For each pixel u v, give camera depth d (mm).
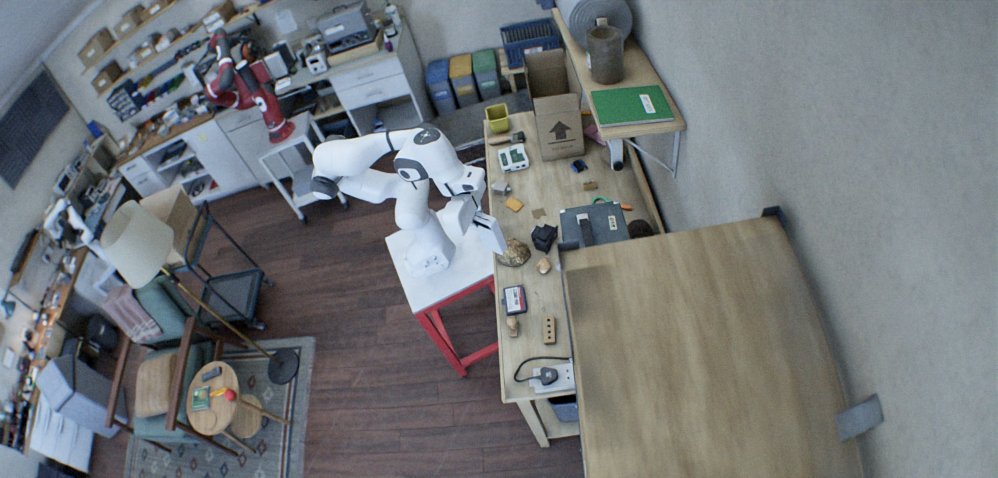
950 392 236
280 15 2939
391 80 2921
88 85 2974
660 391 521
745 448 446
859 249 419
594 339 585
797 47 464
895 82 286
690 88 959
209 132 3136
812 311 516
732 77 713
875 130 345
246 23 2936
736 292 569
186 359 2071
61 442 2113
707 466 449
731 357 519
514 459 2021
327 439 2264
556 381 1275
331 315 2750
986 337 190
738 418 471
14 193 2344
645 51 1255
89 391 2273
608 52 1116
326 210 3328
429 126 1220
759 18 542
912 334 312
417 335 2540
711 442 464
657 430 494
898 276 339
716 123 854
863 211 400
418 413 2264
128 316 2132
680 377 524
